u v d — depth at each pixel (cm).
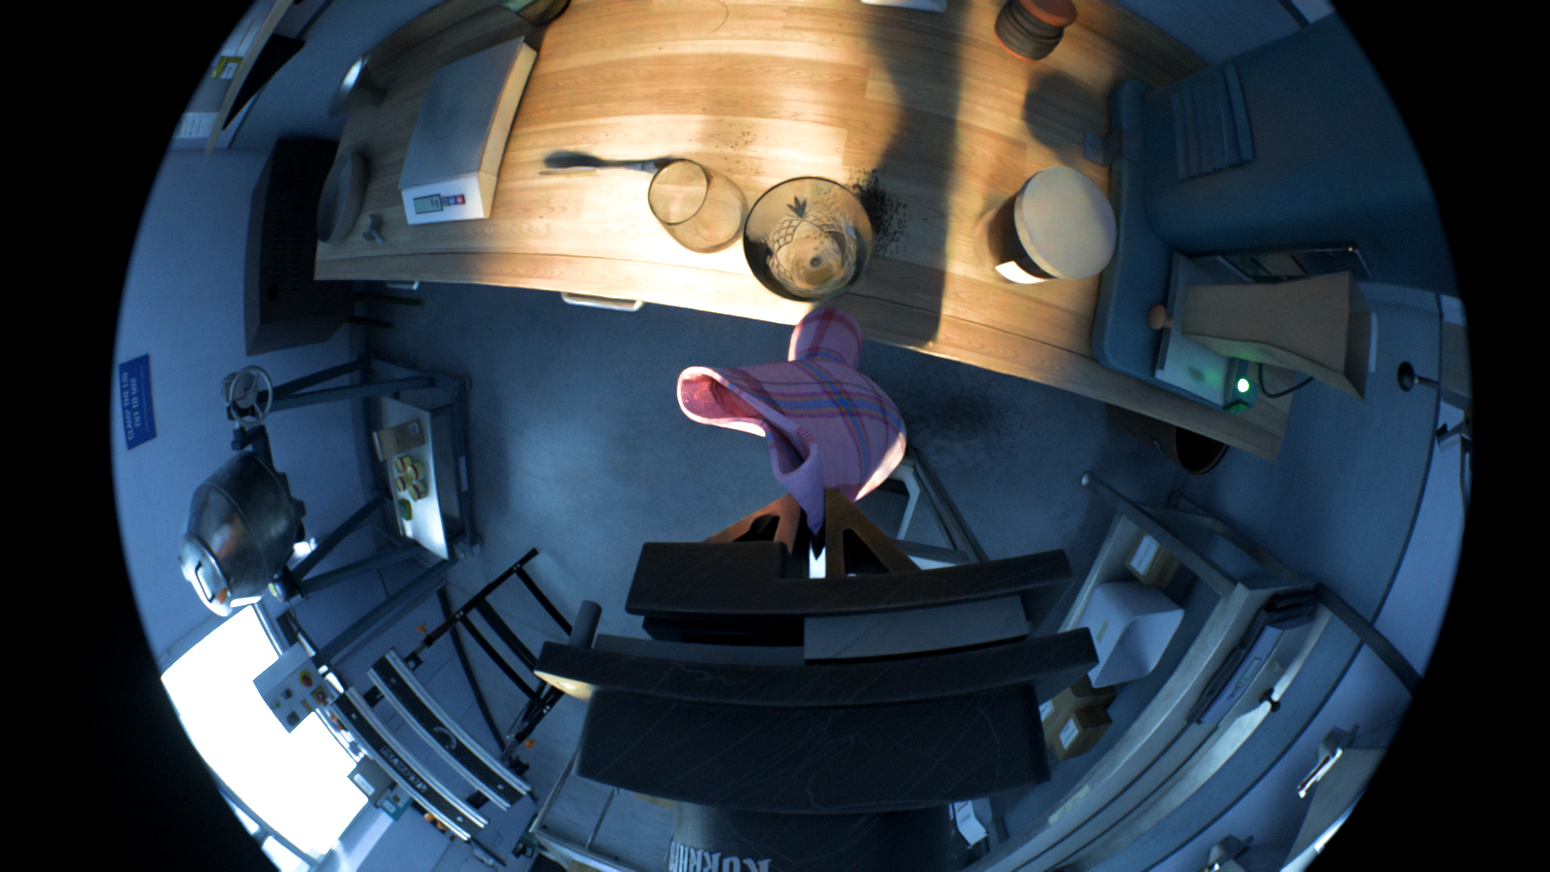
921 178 38.9
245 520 40.1
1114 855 59.0
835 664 6.5
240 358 57.4
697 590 7.4
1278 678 36.3
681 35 36.4
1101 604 93.0
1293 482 60.0
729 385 15.4
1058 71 32.7
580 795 207.5
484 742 172.0
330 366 114.1
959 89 35.5
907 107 36.9
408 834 92.2
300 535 76.7
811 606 6.9
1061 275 27.5
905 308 42.3
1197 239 27.8
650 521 135.4
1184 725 49.8
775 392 17.6
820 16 34.6
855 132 38.3
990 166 37.5
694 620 7.9
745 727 5.6
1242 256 23.5
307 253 64.4
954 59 34.5
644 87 38.6
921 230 40.2
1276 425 38.0
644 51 37.2
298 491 97.4
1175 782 57.3
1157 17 20.5
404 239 45.8
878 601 6.8
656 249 43.3
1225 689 41.5
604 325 121.6
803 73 37.0
